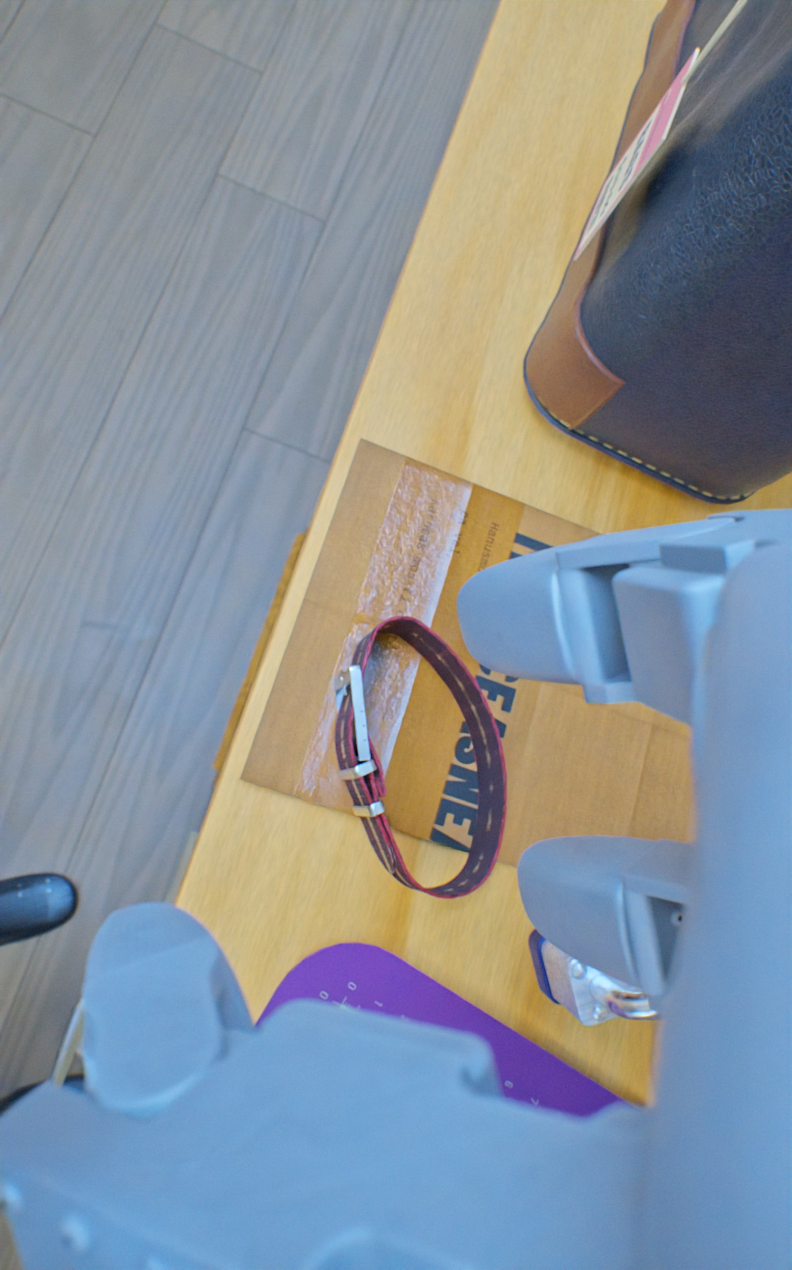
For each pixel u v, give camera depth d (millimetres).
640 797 299
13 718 1066
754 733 51
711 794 51
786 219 212
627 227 267
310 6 1421
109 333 1209
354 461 300
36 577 1110
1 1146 67
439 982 272
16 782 1050
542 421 329
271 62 1378
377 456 302
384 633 288
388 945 271
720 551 102
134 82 1308
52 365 1178
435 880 279
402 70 1440
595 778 296
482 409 323
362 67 1420
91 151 1264
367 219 1357
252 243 1297
